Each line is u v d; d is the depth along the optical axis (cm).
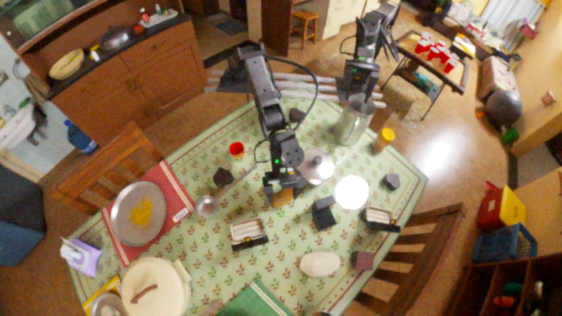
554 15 122.8
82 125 111.3
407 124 184.7
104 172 56.1
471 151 170.0
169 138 165.7
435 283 104.0
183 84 166.2
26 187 103.6
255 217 57.7
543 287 39.9
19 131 73.8
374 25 40.2
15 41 51.8
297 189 54.5
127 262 49.2
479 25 293.2
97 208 61.2
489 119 203.8
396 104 200.0
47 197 123.5
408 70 193.5
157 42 121.0
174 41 130.8
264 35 239.5
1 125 70.2
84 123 112.1
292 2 171.5
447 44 332.2
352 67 49.2
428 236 49.9
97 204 127.8
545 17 152.5
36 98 88.3
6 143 67.4
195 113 182.0
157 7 121.1
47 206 118.9
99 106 115.4
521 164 162.5
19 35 56.4
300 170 62.1
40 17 64.0
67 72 85.4
